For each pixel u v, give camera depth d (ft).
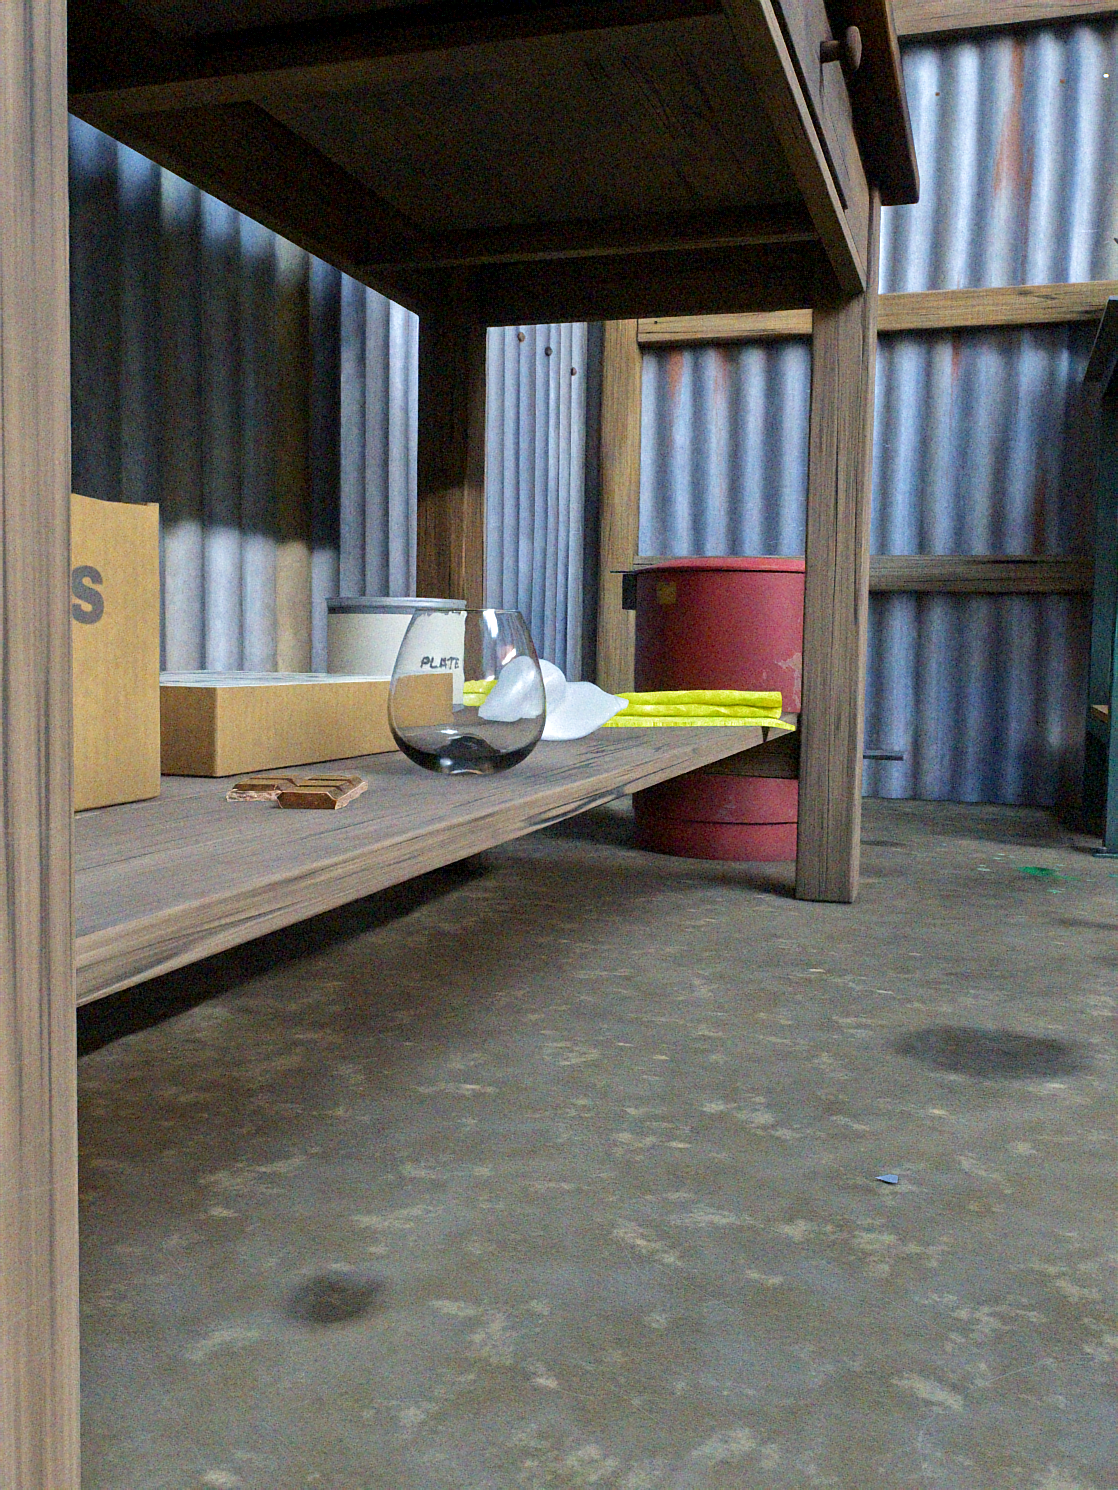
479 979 3.837
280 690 2.550
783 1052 3.194
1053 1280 2.056
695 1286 2.017
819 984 3.849
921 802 8.537
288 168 4.233
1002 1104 2.854
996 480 8.496
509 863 5.876
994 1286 2.034
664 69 3.260
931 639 8.632
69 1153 0.745
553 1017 3.459
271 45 3.083
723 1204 2.316
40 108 0.691
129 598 1.962
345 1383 1.736
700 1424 1.659
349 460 5.828
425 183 4.100
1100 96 8.174
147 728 2.018
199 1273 2.030
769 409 8.889
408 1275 2.035
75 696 1.854
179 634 4.677
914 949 4.323
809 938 4.460
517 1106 2.788
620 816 7.566
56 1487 0.745
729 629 5.969
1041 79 8.214
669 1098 2.854
